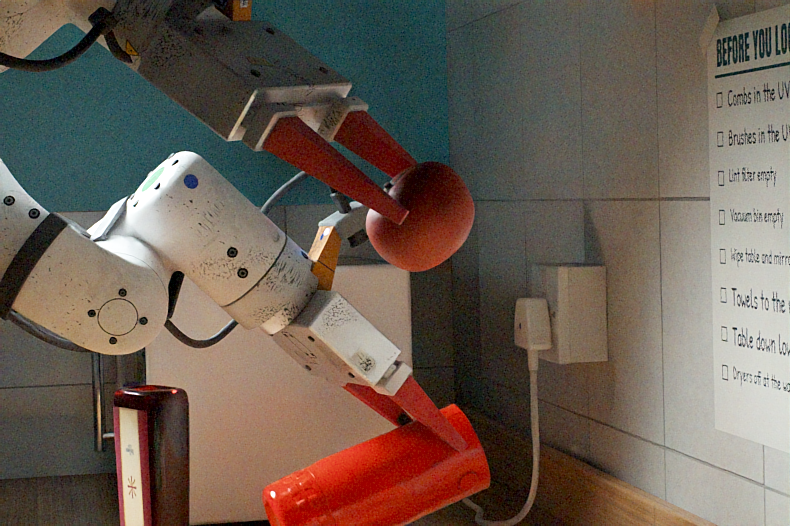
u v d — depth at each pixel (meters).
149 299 1.293
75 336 1.293
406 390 1.377
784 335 1.193
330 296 1.344
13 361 2.047
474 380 2.056
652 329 1.455
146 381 1.622
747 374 1.258
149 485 1.247
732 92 1.267
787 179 1.180
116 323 1.288
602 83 1.560
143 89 2.066
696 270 1.353
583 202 1.625
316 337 1.344
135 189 2.068
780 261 1.195
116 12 1.054
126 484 1.269
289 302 1.363
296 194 2.106
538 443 1.598
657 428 1.451
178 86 1.014
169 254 1.344
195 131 2.080
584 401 1.643
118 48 1.058
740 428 1.274
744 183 1.251
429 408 1.392
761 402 1.235
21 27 1.047
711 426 1.334
